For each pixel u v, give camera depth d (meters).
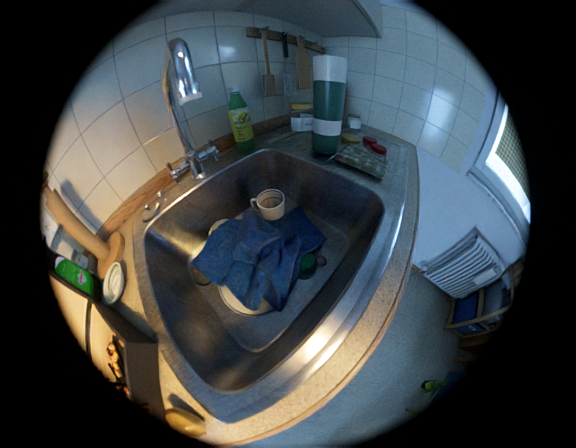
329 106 0.258
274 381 0.075
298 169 0.374
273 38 0.249
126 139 0.175
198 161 0.301
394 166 0.329
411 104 0.358
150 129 0.220
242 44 0.228
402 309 0.671
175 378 0.053
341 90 0.228
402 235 0.183
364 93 0.492
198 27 0.102
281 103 0.500
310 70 0.474
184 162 0.282
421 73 0.211
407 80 0.289
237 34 0.189
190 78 0.080
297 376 0.079
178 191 0.298
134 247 0.186
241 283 0.294
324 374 0.079
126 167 0.208
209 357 0.116
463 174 0.305
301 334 0.135
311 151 0.385
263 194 0.396
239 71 0.298
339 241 0.371
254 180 0.439
